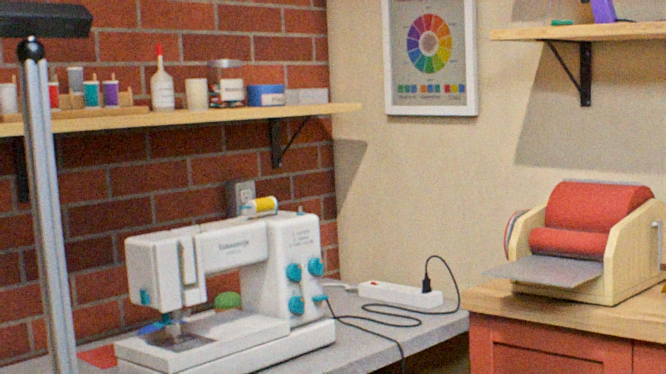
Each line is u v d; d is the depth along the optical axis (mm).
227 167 2054
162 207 1905
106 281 1795
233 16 2034
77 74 1622
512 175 2041
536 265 1632
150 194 1876
